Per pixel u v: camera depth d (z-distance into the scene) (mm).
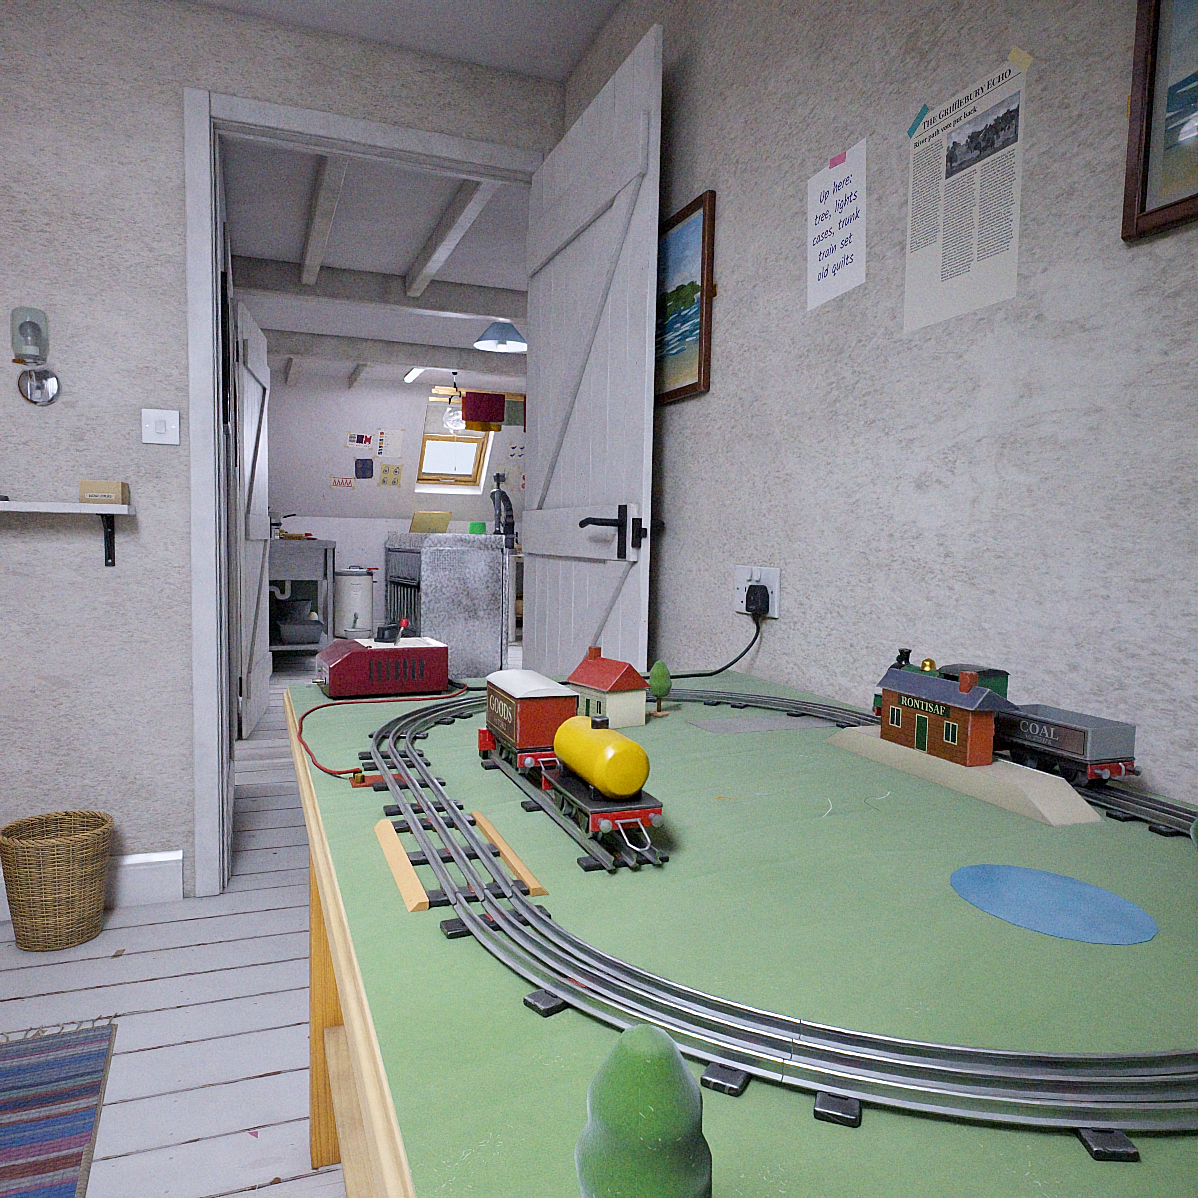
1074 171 1008
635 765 664
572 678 1189
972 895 621
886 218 1303
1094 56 984
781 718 1226
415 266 4324
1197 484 880
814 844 720
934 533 1216
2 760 2243
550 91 2593
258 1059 1687
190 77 2269
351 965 521
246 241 4106
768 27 1593
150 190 2257
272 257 4337
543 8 2244
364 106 2419
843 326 1398
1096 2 981
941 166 1198
